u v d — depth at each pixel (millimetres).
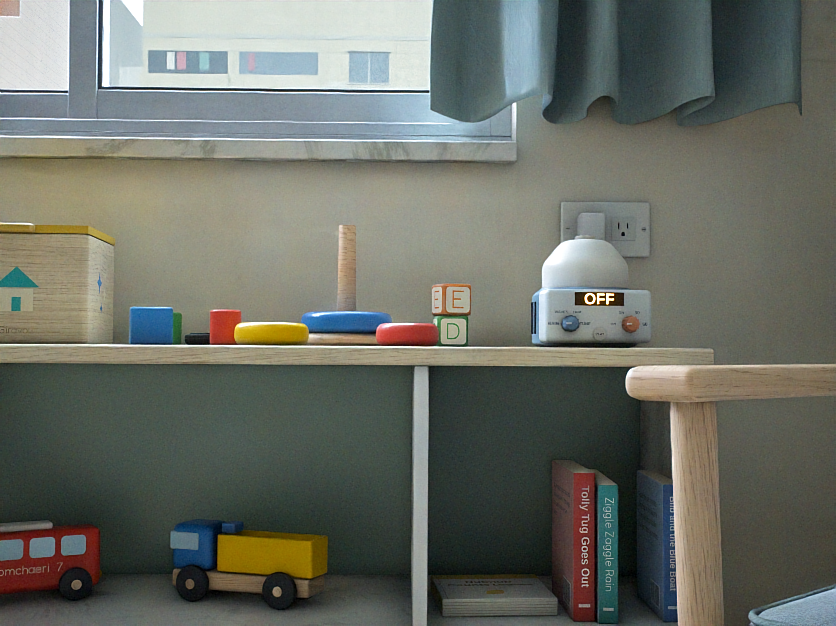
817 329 1569
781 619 824
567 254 1347
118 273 1560
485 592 1325
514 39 1414
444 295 1458
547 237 1569
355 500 1533
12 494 1528
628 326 1293
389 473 1535
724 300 1569
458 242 1567
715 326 1568
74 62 1647
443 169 1570
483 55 1532
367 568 1530
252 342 1295
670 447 1367
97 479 1530
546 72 1372
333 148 1541
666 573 1274
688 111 1487
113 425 1532
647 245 1562
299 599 1372
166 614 1296
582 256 1338
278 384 1537
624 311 1310
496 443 1538
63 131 1636
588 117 1575
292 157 1540
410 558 1531
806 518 1561
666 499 1276
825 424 1565
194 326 1559
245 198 1565
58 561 1365
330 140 1542
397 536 1532
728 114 1511
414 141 1543
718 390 855
